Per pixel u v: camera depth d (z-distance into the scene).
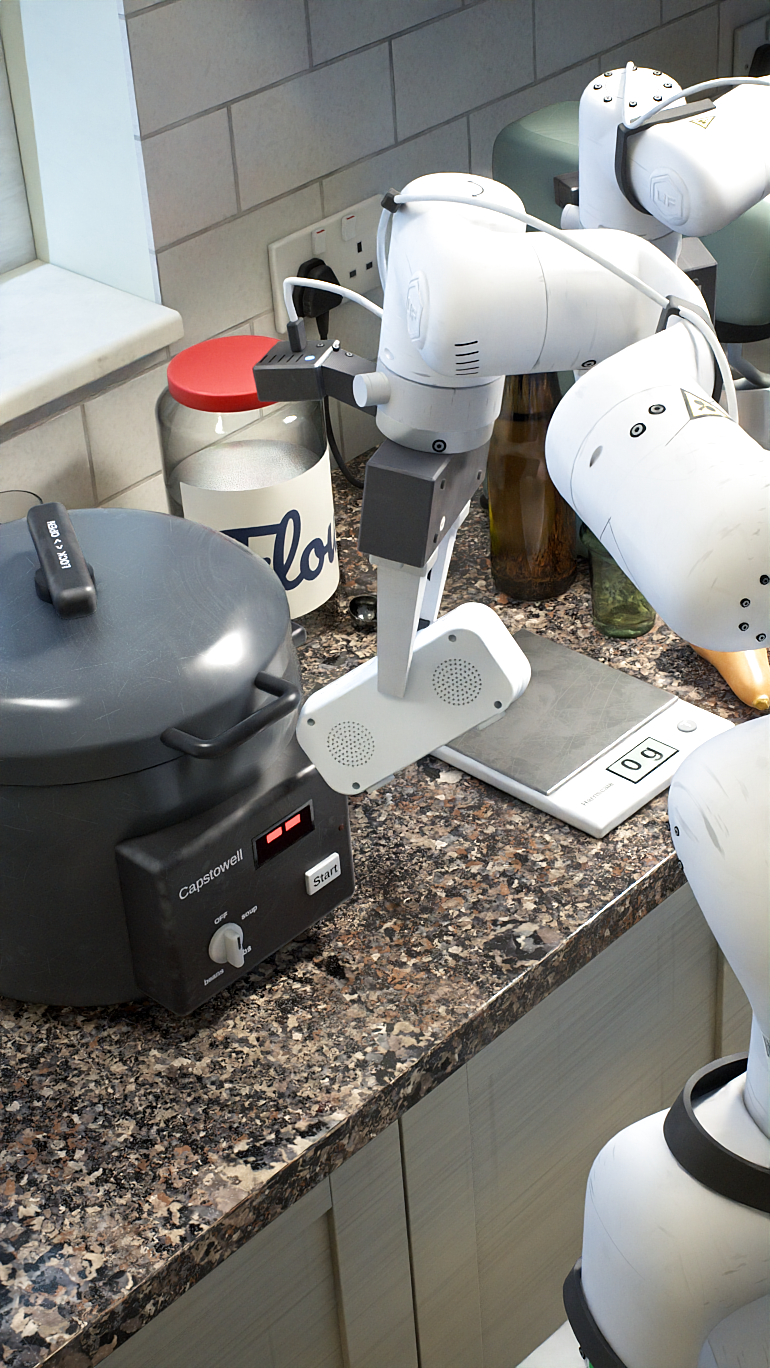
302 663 1.851
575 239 1.119
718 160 1.470
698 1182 0.987
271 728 1.454
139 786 1.393
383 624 1.348
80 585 1.409
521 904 1.573
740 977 0.950
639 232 1.574
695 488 0.967
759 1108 1.006
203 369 1.784
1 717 1.376
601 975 1.655
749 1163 0.976
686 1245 0.981
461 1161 1.598
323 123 1.955
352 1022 1.484
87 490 1.902
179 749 1.372
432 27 2.015
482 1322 1.725
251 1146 1.395
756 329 1.825
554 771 1.669
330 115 1.958
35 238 1.979
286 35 1.886
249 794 1.437
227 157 1.885
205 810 1.424
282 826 1.451
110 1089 1.446
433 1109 1.544
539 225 1.126
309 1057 1.458
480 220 1.199
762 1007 0.950
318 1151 1.400
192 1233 1.339
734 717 1.745
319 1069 1.448
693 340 1.091
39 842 1.402
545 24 2.129
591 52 2.195
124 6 1.747
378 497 1.268
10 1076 1.463
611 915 1.571
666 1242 0.984
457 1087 1.557
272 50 1.880
